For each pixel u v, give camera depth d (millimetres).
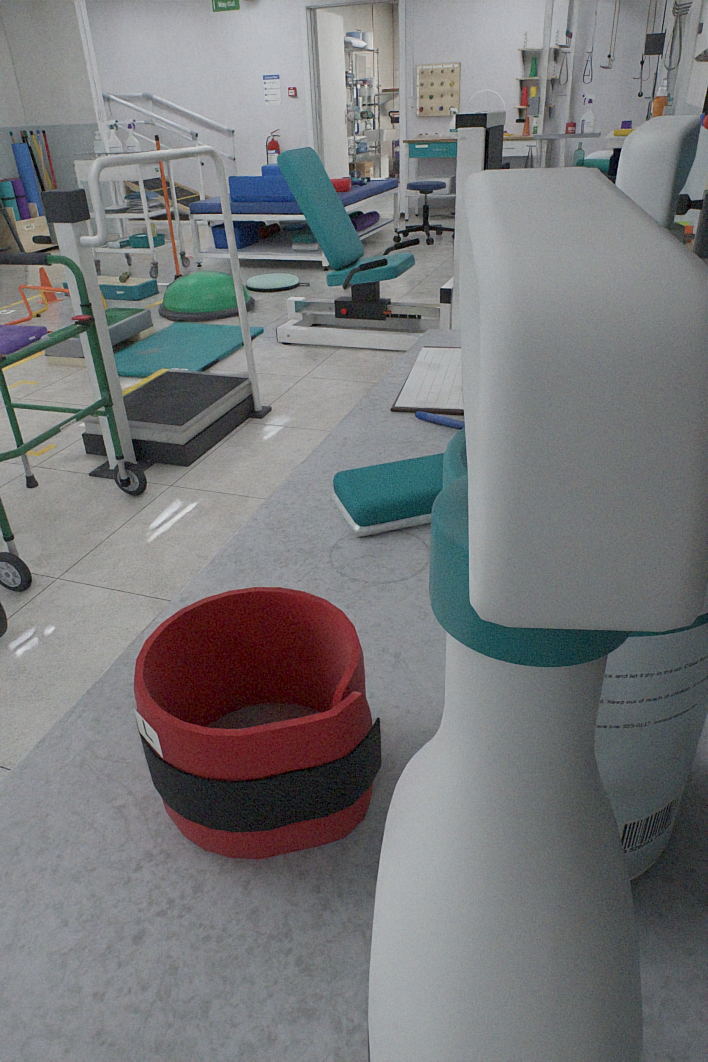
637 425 69
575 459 70
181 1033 255
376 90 10794
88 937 286
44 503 2468
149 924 290
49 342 1939
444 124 7824
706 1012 254
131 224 8631
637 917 285
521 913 125
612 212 91
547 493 72
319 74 8152
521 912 125
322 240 3687
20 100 7095
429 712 384
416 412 736
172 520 2331
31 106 7099
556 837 125
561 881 126
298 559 519
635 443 69
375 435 708
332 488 613
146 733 296
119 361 3756
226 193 2679
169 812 323
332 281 3765
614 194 102
